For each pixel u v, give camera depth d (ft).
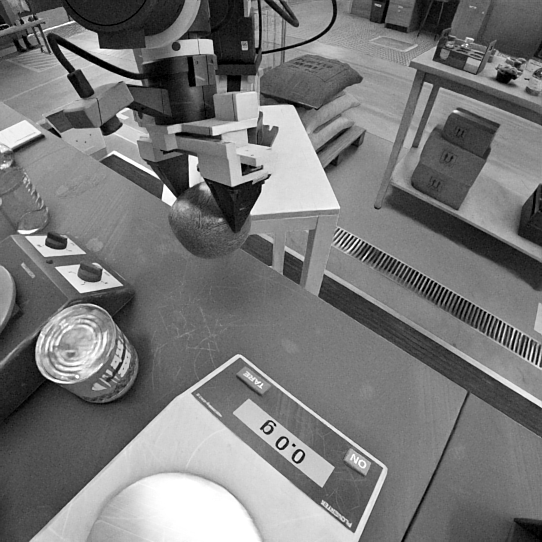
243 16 1.318
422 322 4.563
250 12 1.336
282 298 1.335
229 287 1.365
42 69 11.877
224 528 0.660
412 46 13.809
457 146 4.402
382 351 1.191
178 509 0.681
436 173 4.880
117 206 1.680
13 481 0.873
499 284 4.996
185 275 1.400
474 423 1.012
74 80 0.582
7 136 2.202
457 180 4.710
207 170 0.769
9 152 2.058
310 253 2.180
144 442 0.804
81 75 0.580
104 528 0.645
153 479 0.720
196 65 0.685
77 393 0.923
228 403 0.924
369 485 0.813
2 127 2.366
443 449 0.966
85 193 1.757
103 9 0.437
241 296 1.339
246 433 0.857
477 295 4.857
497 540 0.792
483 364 4.134
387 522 0.841
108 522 0.654
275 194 1.908
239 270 1.420
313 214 1.860
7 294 0.954
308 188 1.949
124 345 1.003
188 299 1.326
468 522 0.827
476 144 4.185
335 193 6.303
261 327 1.254
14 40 12.291
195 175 2.024
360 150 7.340
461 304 4.779
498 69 3.417
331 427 0.956
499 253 5.433
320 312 1.296
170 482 0.718
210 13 1.309
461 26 13.648
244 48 1.467
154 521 0.662
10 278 0.996
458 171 4.607
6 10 14.752
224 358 1.174
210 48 0.728
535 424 3.586
